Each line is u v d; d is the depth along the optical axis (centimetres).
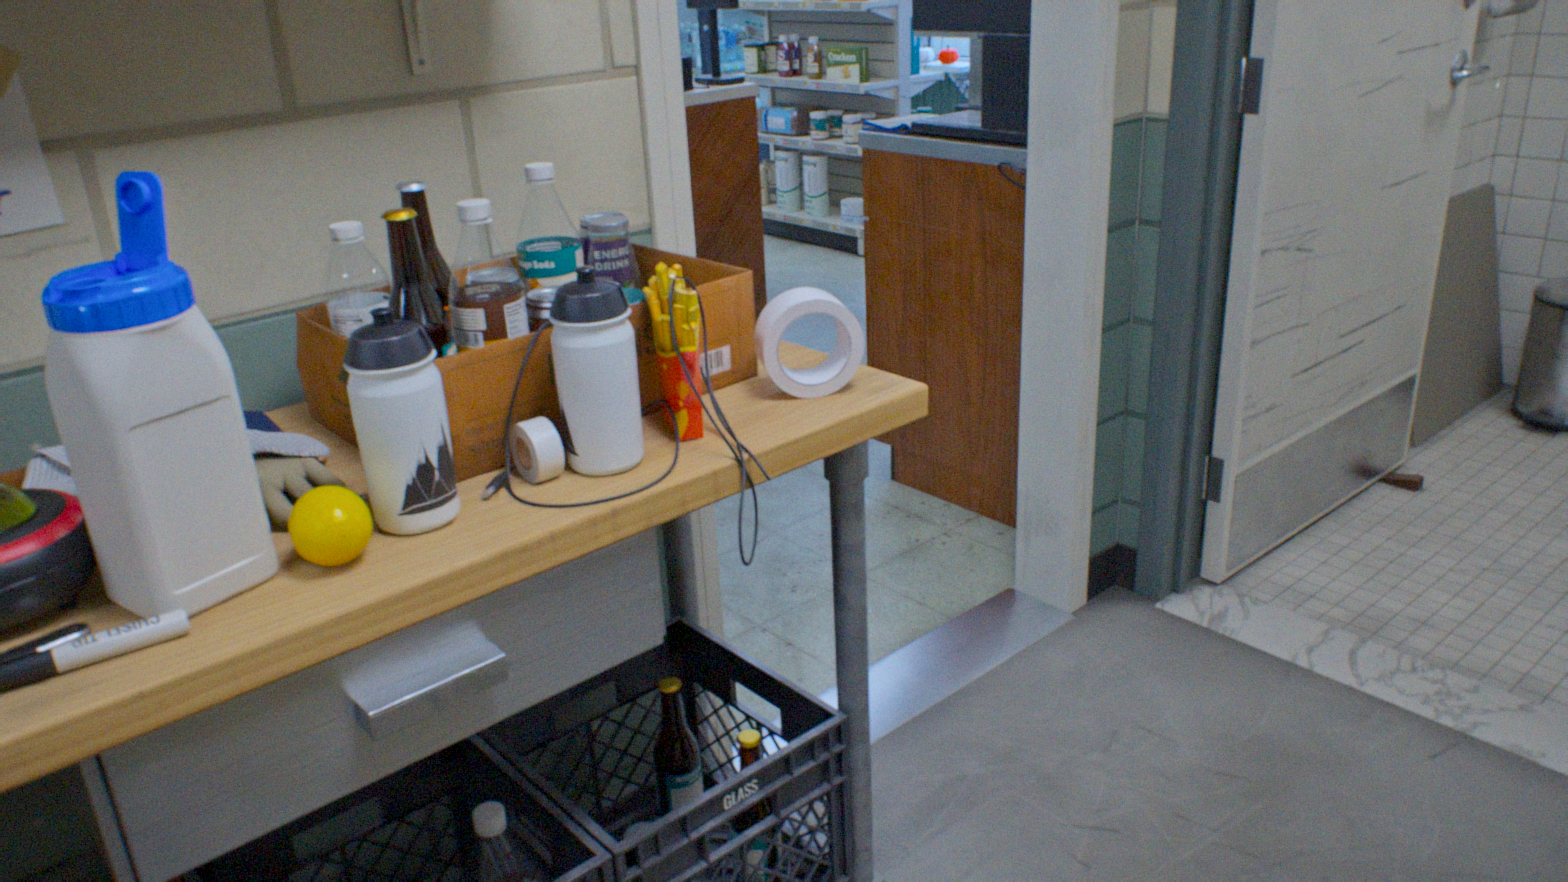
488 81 140.1
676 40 154.1
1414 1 250.7
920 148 279.6
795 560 282.8
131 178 86.8
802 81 540.5
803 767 140.1
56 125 112.9
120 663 85.3
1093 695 228.3
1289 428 264.6
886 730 220.9
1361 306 272.4
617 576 109.7
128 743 84.3
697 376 114.7
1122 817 197.0
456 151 139.9
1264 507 266.4
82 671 84.5
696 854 132.3
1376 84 249.3
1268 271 240.1
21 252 113.8
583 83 148.5
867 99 547.3
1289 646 239.4
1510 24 332.5
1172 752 211.7
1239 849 189.0
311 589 93.9
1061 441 243.2
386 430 97.5
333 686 93.6
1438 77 267.6
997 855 190.3
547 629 105.9
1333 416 277.9
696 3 377.8
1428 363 326.7
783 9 539.4
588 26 146.8
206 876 128.4
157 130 118.9
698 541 179.1
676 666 166.4
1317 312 258.8
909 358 302.5
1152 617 252.6
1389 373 292.5
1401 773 203.7
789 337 438.7
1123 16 216.6
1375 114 252.5
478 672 99.1
